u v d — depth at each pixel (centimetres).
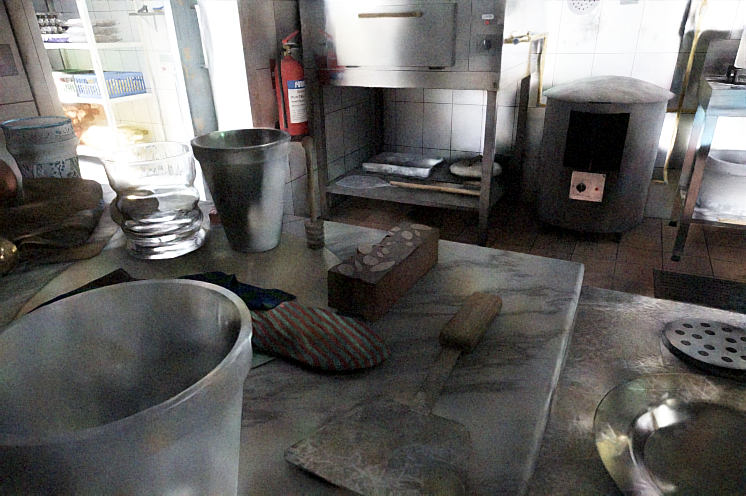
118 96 409.8
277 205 48.8
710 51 254.8
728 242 264.3
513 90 305.5
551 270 45.3
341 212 319.7
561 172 252.9
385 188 289.2
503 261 47.1
